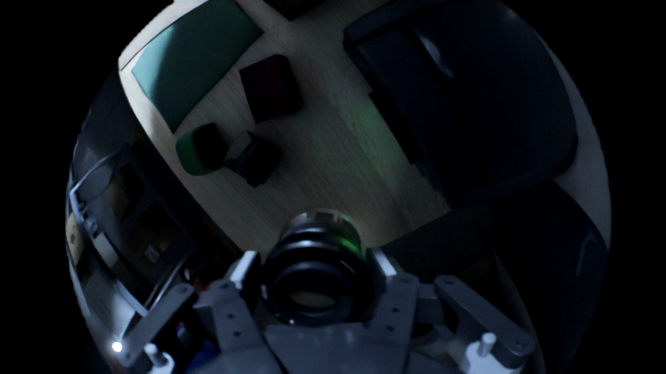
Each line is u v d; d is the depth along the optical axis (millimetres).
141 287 1929
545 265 679
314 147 330
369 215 383
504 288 1433
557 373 426
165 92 273
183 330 84
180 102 286
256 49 253
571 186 278
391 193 361
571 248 420
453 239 1489
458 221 1415
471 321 70
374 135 317
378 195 364
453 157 201
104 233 1675
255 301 117
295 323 121
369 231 399
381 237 404
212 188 370
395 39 150
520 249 983
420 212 375
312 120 309
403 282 97
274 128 316
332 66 268
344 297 118
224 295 85
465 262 1591
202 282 1631
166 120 300
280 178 357
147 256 1223
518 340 50
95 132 1067
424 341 1382
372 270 126
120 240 1721
